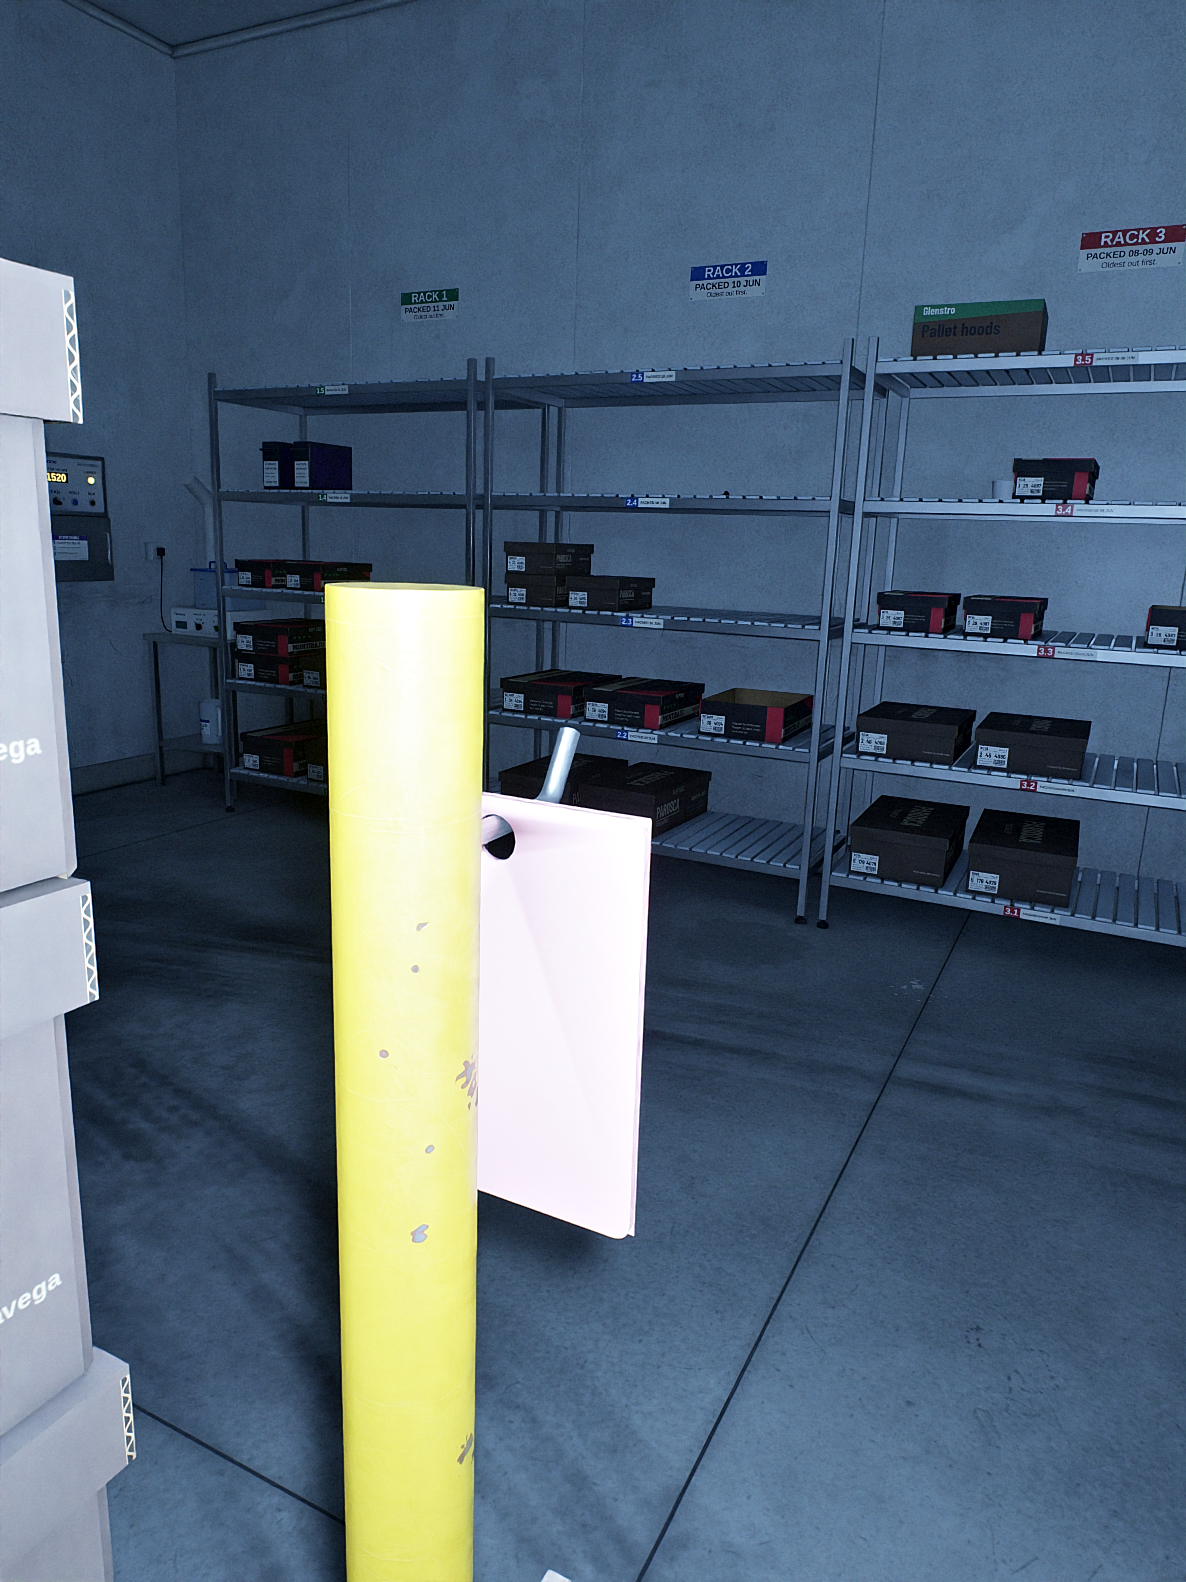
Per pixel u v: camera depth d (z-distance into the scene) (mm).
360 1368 328
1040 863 3205
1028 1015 2910
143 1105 2298
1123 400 3404
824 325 3784
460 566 4674
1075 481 2972
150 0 4415
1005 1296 1798
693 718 3978
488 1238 1902
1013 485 3310
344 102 4514
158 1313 1690
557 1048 358
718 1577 1288
